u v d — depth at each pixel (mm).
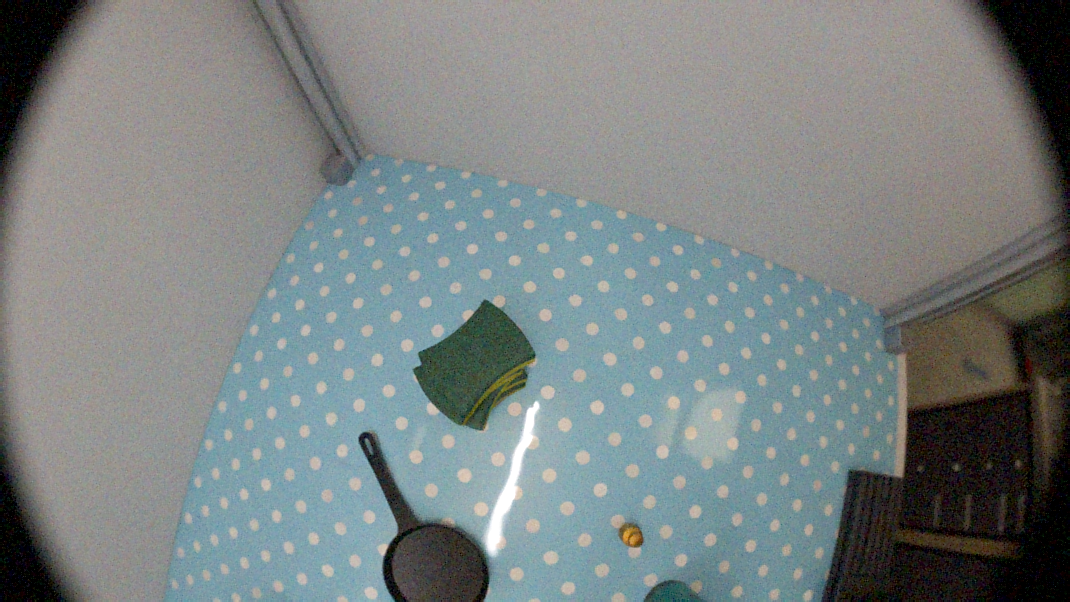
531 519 369
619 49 282
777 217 402
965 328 1413
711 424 406
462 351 299
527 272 475
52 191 140
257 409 403
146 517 279
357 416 406
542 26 281
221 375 409
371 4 284
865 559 303
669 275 476
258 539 342
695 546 354
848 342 443
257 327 443
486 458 393
